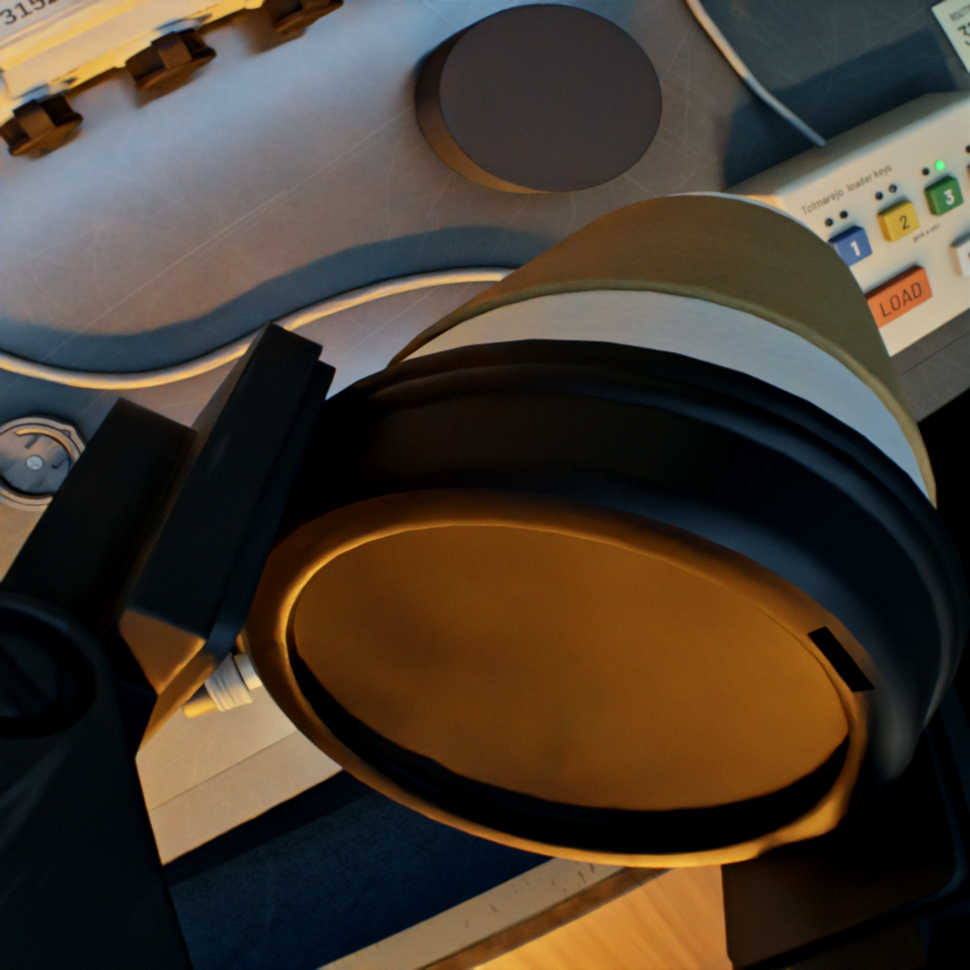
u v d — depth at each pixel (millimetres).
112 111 318
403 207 362
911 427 95
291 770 427
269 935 1510
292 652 93
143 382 350
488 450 71
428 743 97
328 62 334
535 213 377
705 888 487
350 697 96
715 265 101
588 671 83
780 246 119
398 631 87
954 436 975
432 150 357
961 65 410
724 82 380
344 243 360
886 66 399
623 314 87
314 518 78
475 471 71
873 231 386
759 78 384
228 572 61
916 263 403
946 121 373
